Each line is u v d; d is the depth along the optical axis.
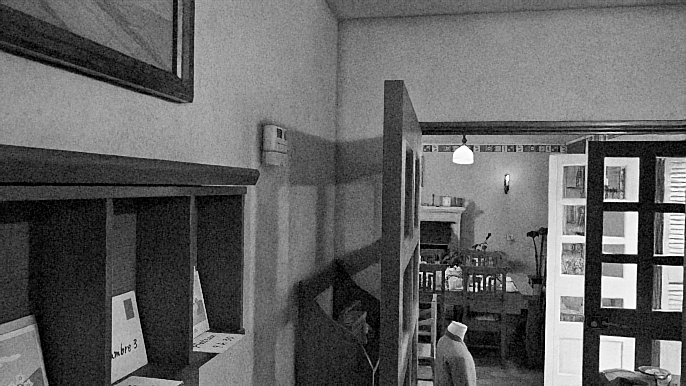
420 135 2.019
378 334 2.063
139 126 0.833
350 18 2.201
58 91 0.661
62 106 0.669
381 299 1.150
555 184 4.908
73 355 0.601
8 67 0.587
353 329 1.759
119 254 0.759
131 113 0.812
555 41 2.057
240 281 0.973
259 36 1.336
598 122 2.017
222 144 1.134
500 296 5.764
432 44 2.148
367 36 2.199
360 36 2.205
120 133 0.786
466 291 5.696
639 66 2.001
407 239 1.495
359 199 2.212
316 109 1.903
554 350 4.936
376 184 2.198
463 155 6.065
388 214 1.145
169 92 0.869
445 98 2.141
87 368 0.597
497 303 5.771
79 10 0.688
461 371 3.388
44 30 0.613
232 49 1.175
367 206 2.206
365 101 2.203
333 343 1.653
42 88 0.636
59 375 0.604
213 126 1.090
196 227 0.986
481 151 8.073
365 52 2.201
